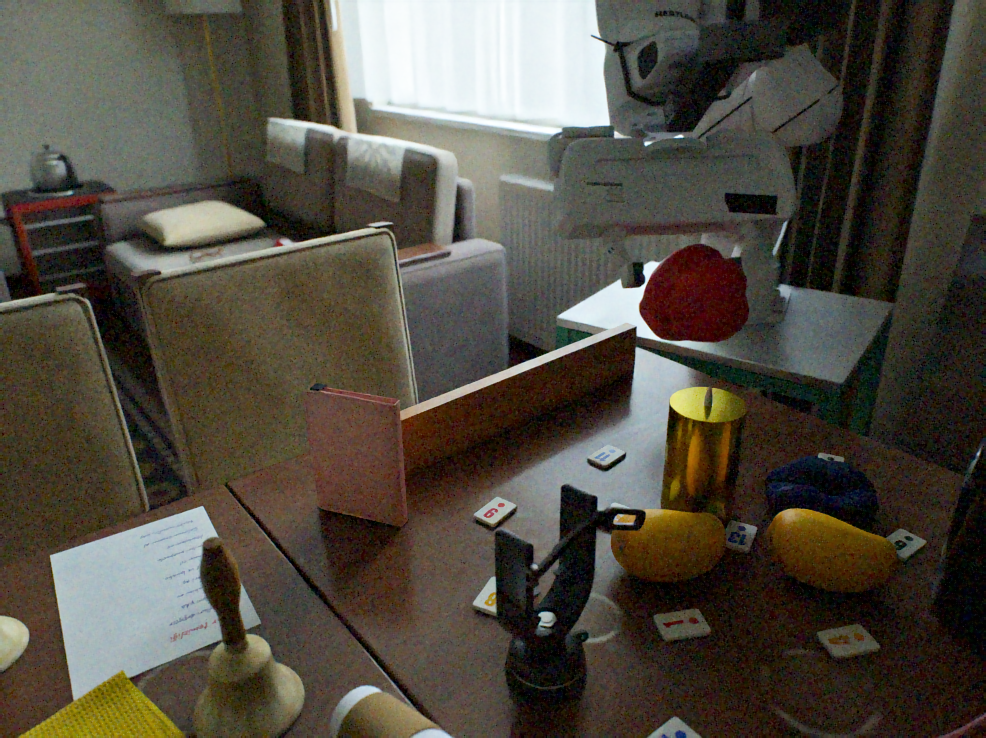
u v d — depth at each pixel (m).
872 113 1.455
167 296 1.066
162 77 4.035
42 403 0.994
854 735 0.545
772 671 0.599
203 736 0.548
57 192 3.204
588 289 2.473
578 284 2.511
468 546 0.747
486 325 2.417
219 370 1.133
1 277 3.022
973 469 0.593
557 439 0.932
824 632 0.629
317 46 3.104
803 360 1.101
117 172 4.047
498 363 2.510
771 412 0.984
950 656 0.609
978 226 1.586
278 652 0.627
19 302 0.966
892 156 1.486
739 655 0.614
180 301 1.077
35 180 3.193
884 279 1.572
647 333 1.205
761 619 0.650
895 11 1.424
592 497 0.554
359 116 3.497
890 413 1.887
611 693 0.583
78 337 1.006
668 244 2.165
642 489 0.831
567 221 0.588
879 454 0.886
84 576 0.717
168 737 0.543
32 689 0.597
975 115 1.559
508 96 2.592
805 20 0.601
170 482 2.218
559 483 0.845
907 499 0.804
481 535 0.763
